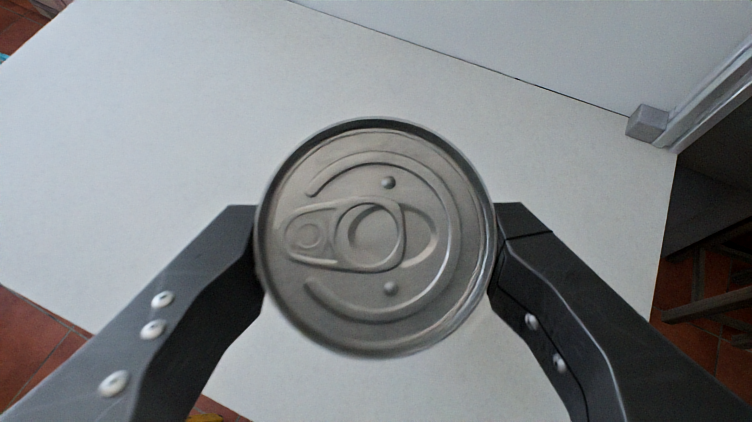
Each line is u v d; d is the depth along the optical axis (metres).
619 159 0.595
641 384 0.077
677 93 0.561
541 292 0.099
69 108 0.620
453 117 0.623
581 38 0.553
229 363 0.469
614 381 0.078
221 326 0.103
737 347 1.238
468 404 0.455
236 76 0.651
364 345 0.112
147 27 0.694
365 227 0.115
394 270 0.114
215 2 0.723
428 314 0.114
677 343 1.247
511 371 0.470
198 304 0.093
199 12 0.711
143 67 0.656
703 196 1.043
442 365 0.472
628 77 0.572
